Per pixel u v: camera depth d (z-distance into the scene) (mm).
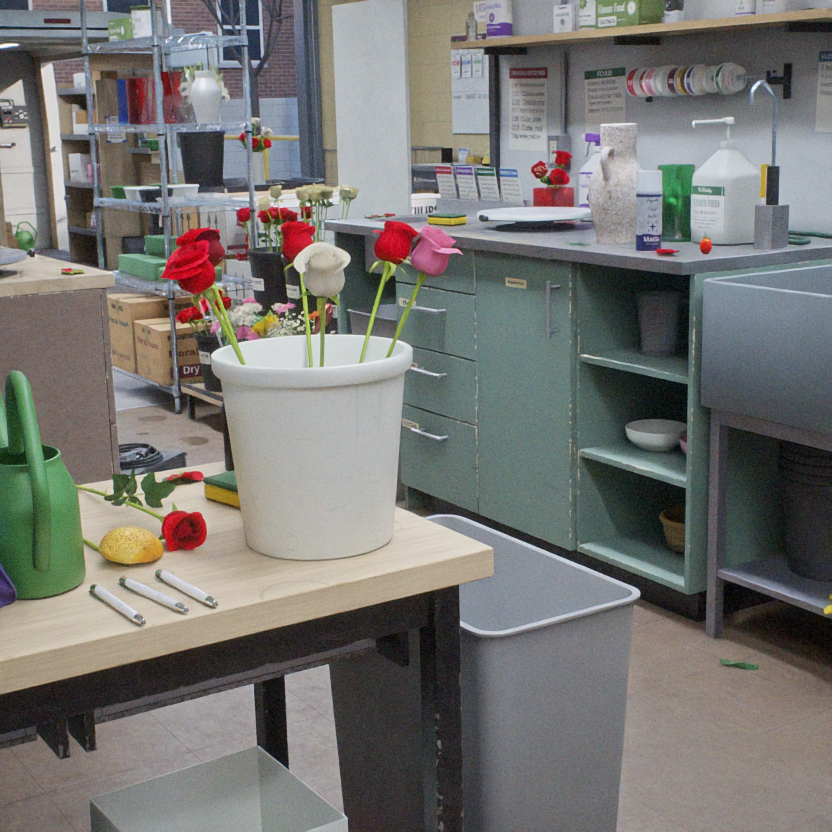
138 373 6332
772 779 2681
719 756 2780
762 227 3435
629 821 2538
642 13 4029
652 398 3838
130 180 11531
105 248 11961
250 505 1671
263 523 1661
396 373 1635
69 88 11723
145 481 1882
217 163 7415
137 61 11203
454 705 1740
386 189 5791
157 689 1523
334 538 1648
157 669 1519
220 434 5655
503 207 4493
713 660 3257
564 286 3648
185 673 1538
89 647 1428
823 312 2922
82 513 1878
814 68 3711
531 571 2135
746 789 2645
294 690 3145
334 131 9999
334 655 1728
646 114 4285
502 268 3871
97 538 1765
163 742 2901
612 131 3606
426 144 10056
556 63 4617
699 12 4037
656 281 3771
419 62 9985
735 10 3779
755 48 3876
